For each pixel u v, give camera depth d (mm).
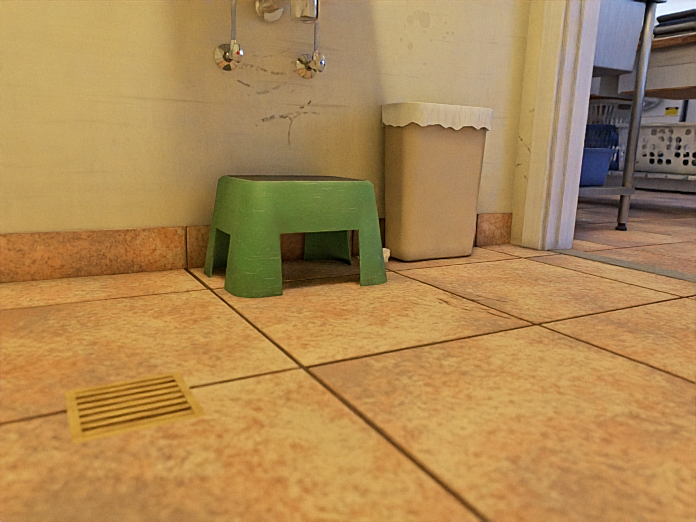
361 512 445
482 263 1451
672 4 7302
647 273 1393
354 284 1184
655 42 2807
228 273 1094
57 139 1109
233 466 503
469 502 465
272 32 1284
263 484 478
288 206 1075
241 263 1056
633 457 541
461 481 492
